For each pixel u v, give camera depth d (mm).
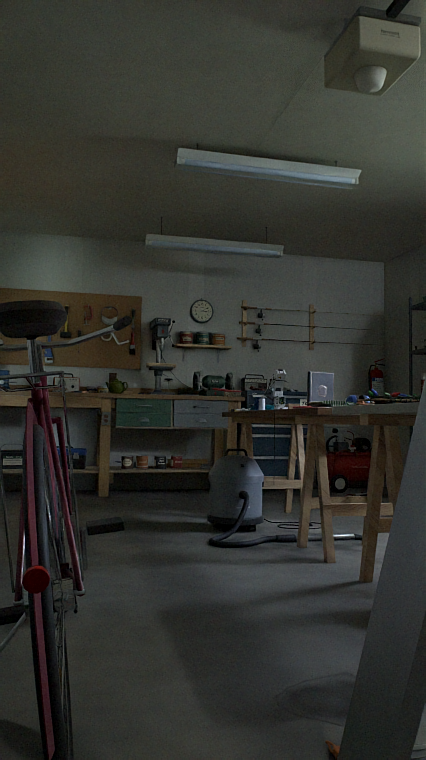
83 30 2824
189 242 5387
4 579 2554
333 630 1986
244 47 2933
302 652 1791
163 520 4142
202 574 2690
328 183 4162
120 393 5519
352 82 2784
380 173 4377
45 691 821
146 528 3822
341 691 1533
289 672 1645
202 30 2810
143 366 6078
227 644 1846
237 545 3264
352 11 2665
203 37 2861
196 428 5573
